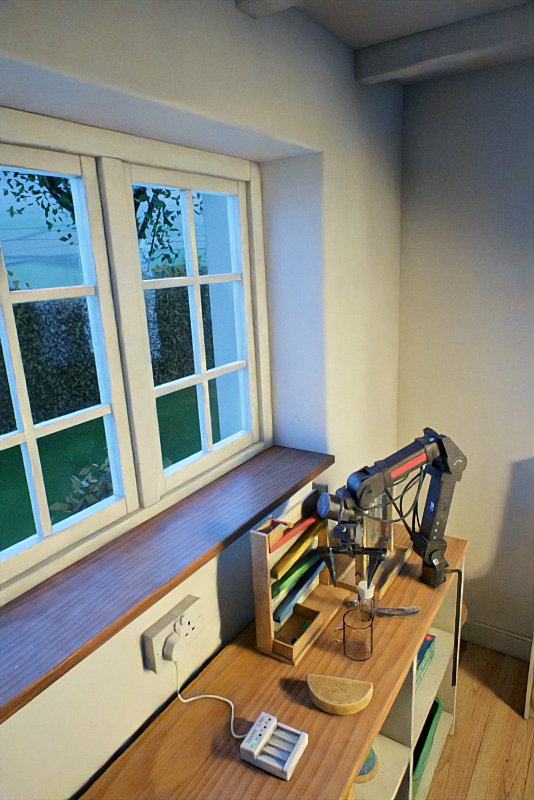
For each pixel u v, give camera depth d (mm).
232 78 1081
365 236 1737
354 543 1256
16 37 699
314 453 1683
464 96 1782
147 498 1300
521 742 1807
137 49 869
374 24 1361
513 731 1850
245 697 1100
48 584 1054
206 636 1216
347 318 1686
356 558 1410
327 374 1613
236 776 933
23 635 910
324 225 1494
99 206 1109
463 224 1885
